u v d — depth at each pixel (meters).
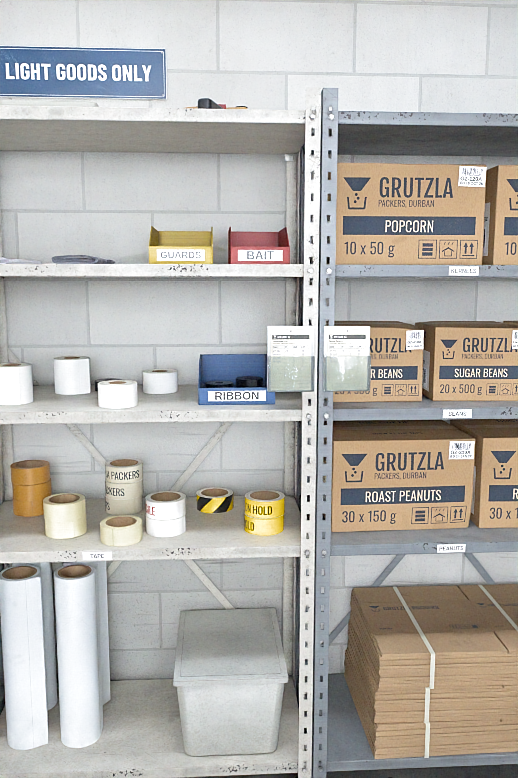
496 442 1.971
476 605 2.235
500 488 1.990
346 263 1.870
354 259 1.870
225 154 2.145
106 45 2.079
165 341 2.219
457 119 1.733
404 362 1.914
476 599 2.276
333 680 2.371
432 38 2.131
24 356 2.199
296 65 2.119
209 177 2.152
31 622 1.977
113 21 2.070
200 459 2.275
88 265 1.732
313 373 1.779
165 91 2.104
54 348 2.201
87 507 2.183
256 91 2.123
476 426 2.114
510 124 1.743
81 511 1.937
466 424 2.146
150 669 2.380
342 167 1.835
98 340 2.206
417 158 2.181
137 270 1.741
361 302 2.237
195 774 1.955
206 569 2.339
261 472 2.301
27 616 1.968
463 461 1.973
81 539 1.918
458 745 1.994
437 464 1.967
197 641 2.130
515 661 1.972
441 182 1.848
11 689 1.996
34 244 2.151
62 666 2.001
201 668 1.984
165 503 1.919
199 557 1.861
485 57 2.148
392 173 1.841
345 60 2.125
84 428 2.244
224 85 2.115
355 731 2.106
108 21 2.069
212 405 1.874
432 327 1.941
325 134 1.715
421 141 1.943
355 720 2.158
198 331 2.220
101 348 2.210
